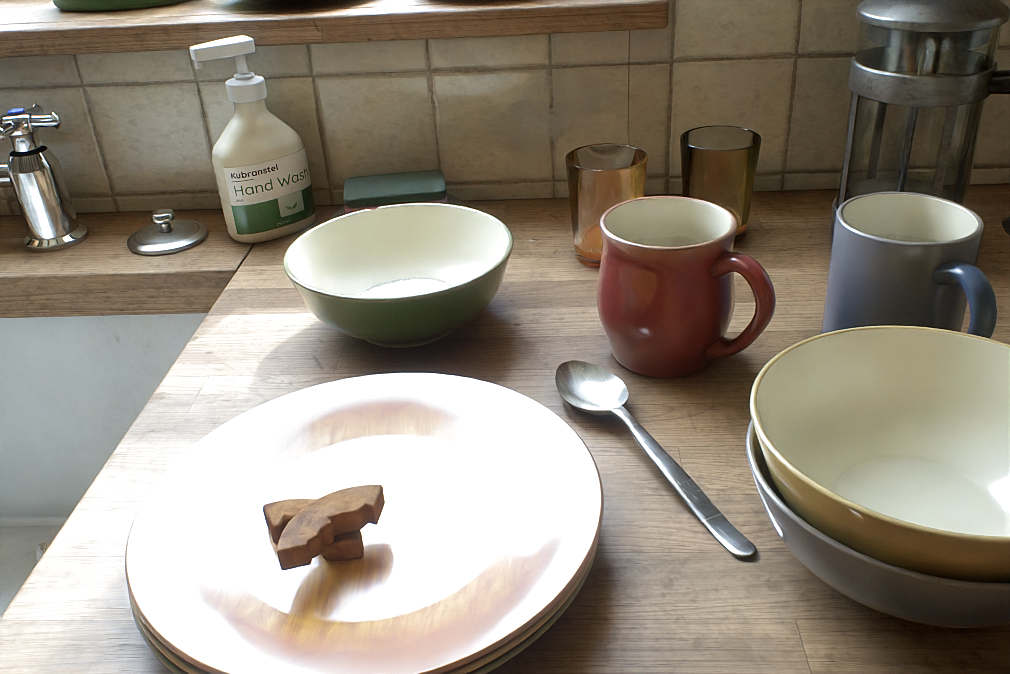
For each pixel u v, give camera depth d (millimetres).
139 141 838
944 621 360
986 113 791
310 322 665
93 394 826
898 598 358
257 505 461
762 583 424
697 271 532
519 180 840
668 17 746
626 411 522
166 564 414
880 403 461
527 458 473
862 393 462
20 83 816
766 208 802
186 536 434
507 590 393
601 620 409
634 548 448
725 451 510
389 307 566
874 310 538
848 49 770
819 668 381
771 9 757
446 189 848
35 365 814
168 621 381
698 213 584
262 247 786
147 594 394
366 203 756
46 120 765
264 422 507
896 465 444
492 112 810
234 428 500
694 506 466
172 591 399
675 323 543
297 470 484
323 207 859
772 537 449
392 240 697
